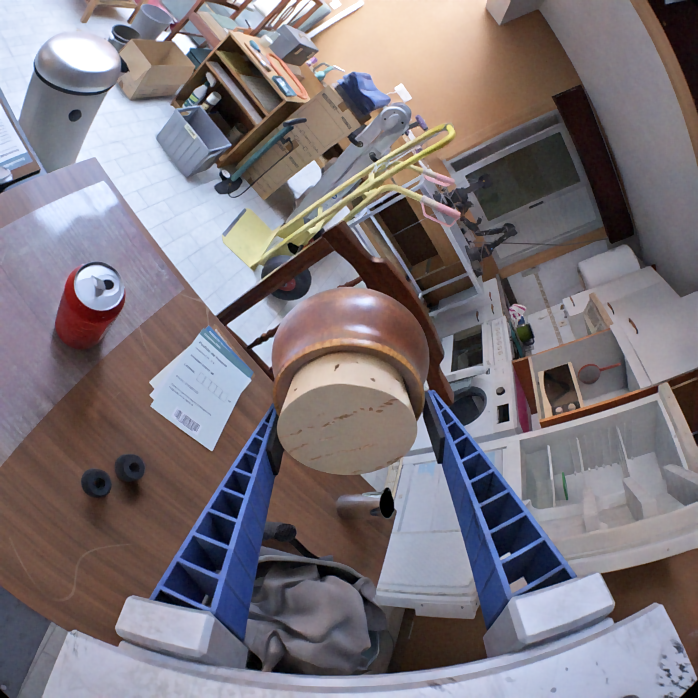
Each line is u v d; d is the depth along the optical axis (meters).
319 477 0.564
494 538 0.076
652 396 1.222
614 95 1.466
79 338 0.286
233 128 1.691
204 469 0.403
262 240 1.792
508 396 1.888
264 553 0.328
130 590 0.263
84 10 0.986
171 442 0.380
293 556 0.341
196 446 0.406
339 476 0.604
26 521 0.207
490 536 0.073
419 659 1.365
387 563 1.182
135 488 0.321
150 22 1.138
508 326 2.658
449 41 2.006
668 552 0.476
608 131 1.920
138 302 0.398
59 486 0.251
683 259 1.607
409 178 2.501
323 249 0.583
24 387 0.251
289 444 0.120
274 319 1.687
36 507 0.222
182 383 0.418
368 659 0.351
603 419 1.369
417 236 3.197
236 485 0.109
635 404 1.270
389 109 1.401
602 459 1.525
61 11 0.848
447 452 0.114
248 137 1.521
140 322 0.394
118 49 1.090
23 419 0.241
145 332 0.397
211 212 1.545
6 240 0.257
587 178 2.307
